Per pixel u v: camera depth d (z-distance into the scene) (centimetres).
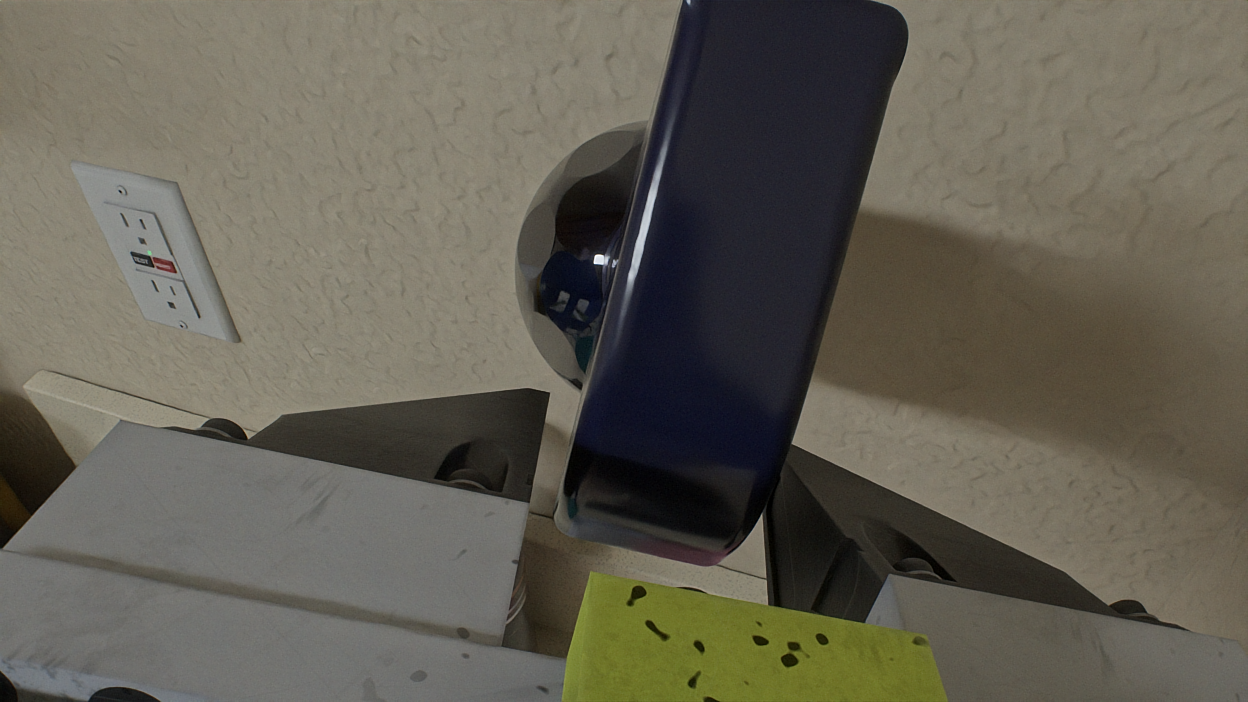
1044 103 30.0
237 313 53.3
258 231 47.7
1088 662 9.3
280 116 41.6
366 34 37.0
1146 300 33.6
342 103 39.9
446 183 41.1
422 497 9.2
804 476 14.0
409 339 49.6
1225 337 33.6
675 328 12.3
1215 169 29.6
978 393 39.3
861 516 12.4
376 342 50.8
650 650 6.6
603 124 36.3
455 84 37.3
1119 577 44.1
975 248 34.6
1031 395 38.4
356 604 7.8
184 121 43.9
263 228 47.4
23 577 7.1
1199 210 30.7
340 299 49.2
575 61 34.8
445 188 41.3
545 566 57.0
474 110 37.9
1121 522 41.6
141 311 55.6
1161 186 30.6
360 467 9.8
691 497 13.2
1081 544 43.4
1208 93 28.1
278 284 50.1
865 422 42.7
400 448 10.8
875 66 11.8
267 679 6.9
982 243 34.3
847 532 11.5
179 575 7.6
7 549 7.4
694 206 12.0
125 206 48.9
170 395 62.6
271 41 38.9
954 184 33.1
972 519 44.7
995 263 34.7
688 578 53.6
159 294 53.3
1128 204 31.4
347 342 51.7
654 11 32.4
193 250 49.8
